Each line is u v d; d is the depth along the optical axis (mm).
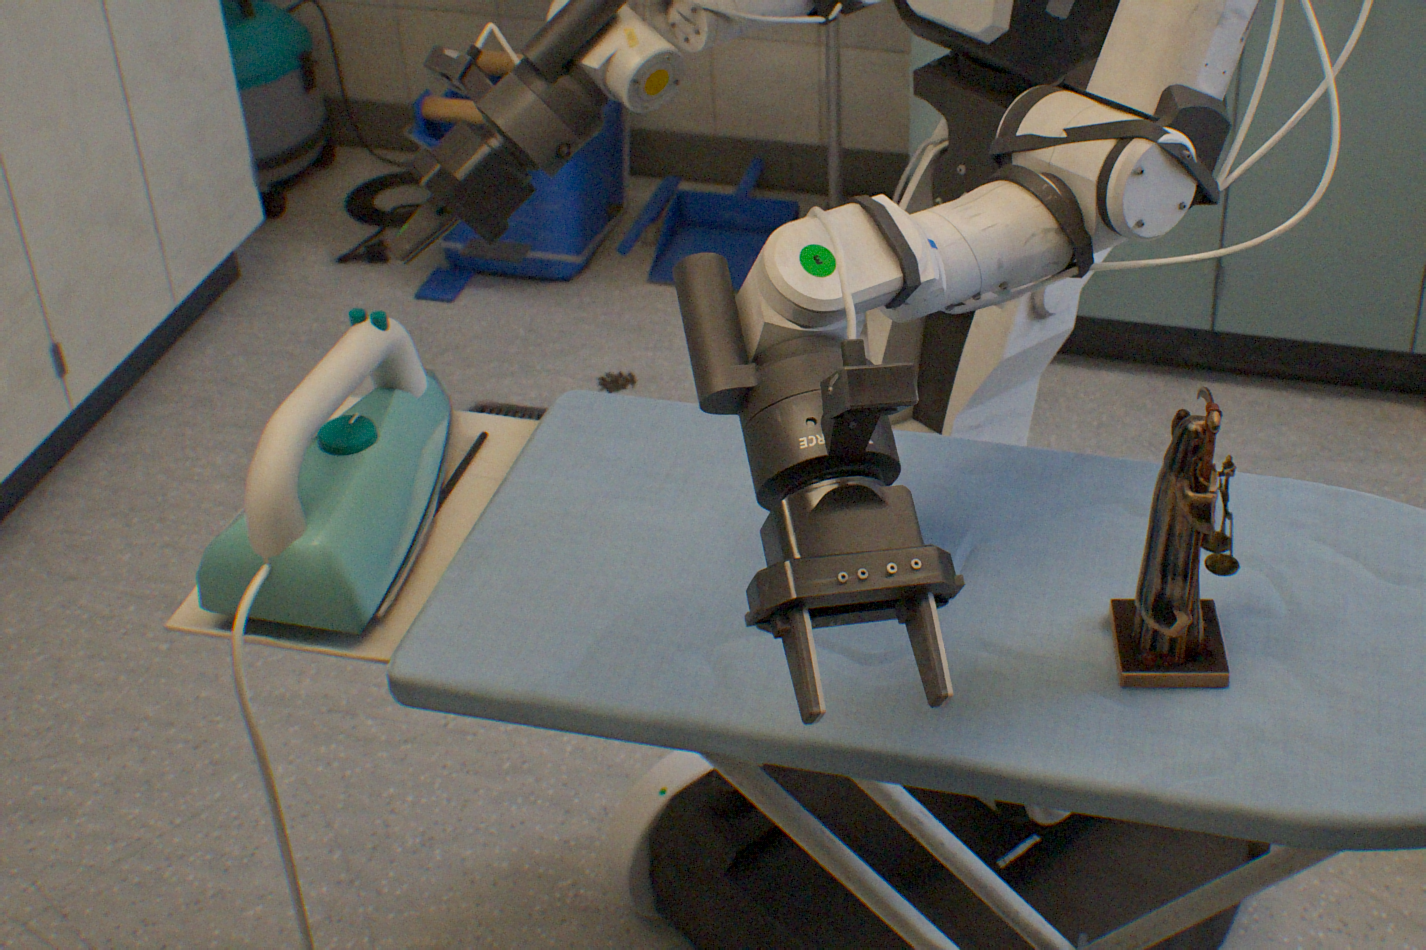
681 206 3437
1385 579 1312
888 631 1266
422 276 3308
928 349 1690
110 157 2775
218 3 3015
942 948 1439
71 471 2834
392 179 3595
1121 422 2941
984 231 1227
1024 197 1249
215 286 3232
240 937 2111
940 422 1701
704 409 1134
